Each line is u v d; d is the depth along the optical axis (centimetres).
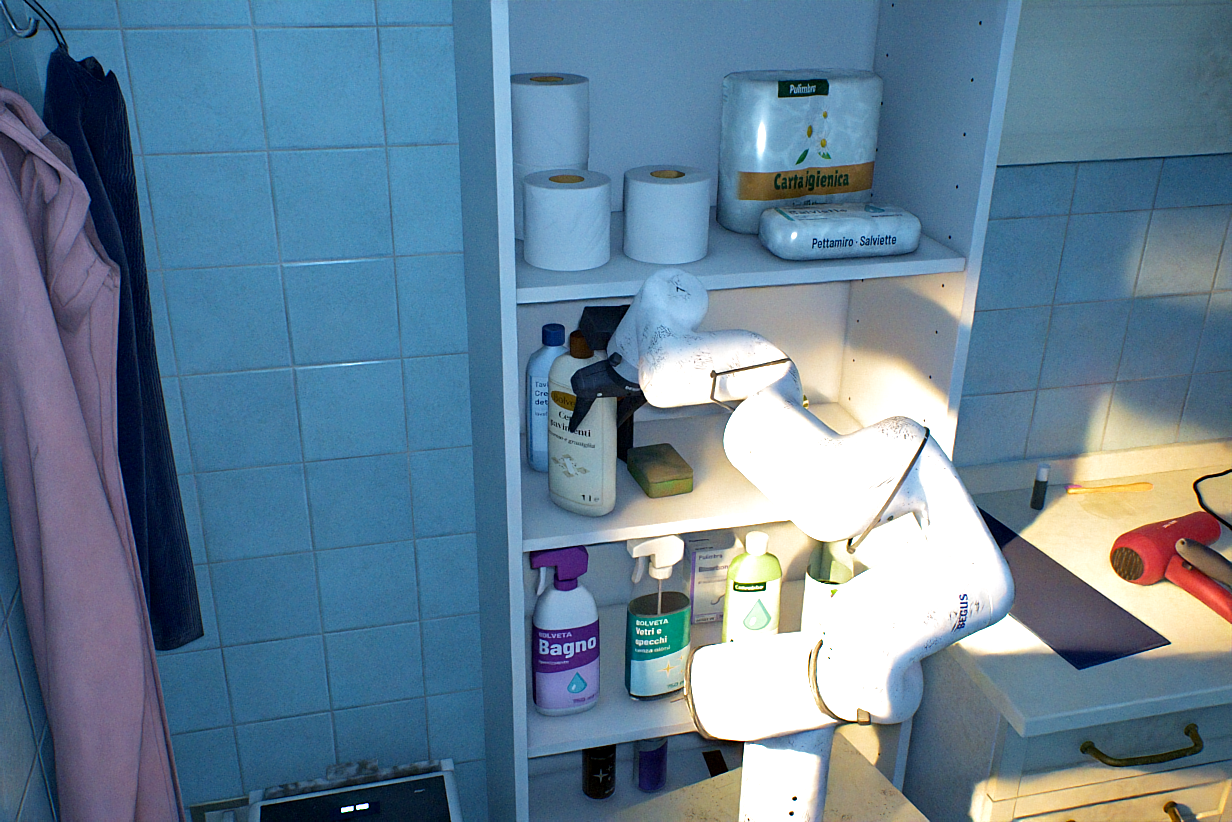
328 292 157.4
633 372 127.8
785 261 139.8
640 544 155.3
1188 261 190.6
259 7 140.9
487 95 123.7
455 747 194.7
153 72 141.0
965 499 97.5
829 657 95.6
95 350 102.8
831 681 104.4
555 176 137.5
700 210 137.2
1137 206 183.7
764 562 162.8
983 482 196.9
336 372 162.4
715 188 162.8
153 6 138.1
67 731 110.4
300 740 186.4
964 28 138.0
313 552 173.1
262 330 157.3
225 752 183.9
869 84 144.9
